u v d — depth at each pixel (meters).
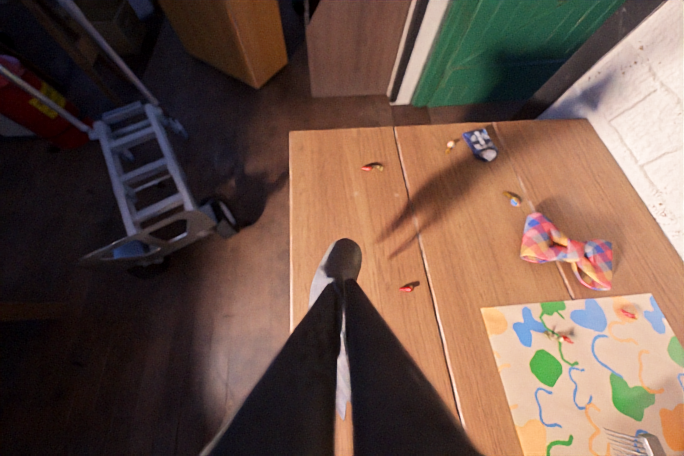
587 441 0.252
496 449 0.249
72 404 0.955
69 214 1.281
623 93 0.392
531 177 0.387
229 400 0.972
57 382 0.983
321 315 0.070
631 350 0.288
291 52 1.863
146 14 2.009
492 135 0.421
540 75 1.485
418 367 0.051
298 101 1.653
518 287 0.316
